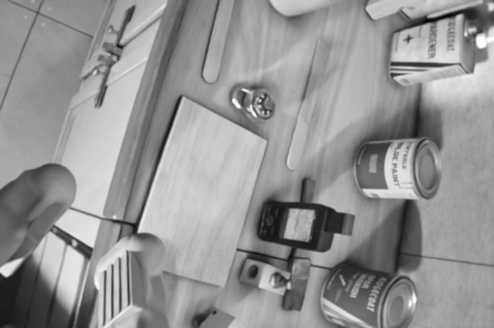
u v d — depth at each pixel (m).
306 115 0.659
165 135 0.515
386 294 0.588
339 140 0.712
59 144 1.166
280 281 0.543
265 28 0.617
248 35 0.597
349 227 0.479
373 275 0.633
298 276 0.627
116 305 0.144
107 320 0.142
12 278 1.184
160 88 0.495
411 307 0.629
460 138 0.782
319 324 0.676
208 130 0.539
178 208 0.510
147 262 0.161
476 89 0.779
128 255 0.160
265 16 0.618
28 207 0.130
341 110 0.717
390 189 0.683
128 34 0.868
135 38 0.874
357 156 0.733
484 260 0.672
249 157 0.578
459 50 0.683
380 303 0.581
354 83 0.743
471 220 0.715
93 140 0.845
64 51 1.300
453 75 0.726
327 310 0.667
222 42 0.564
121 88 0.786
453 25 0.706
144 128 0.481
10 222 0.119
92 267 0.466
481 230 0.693
